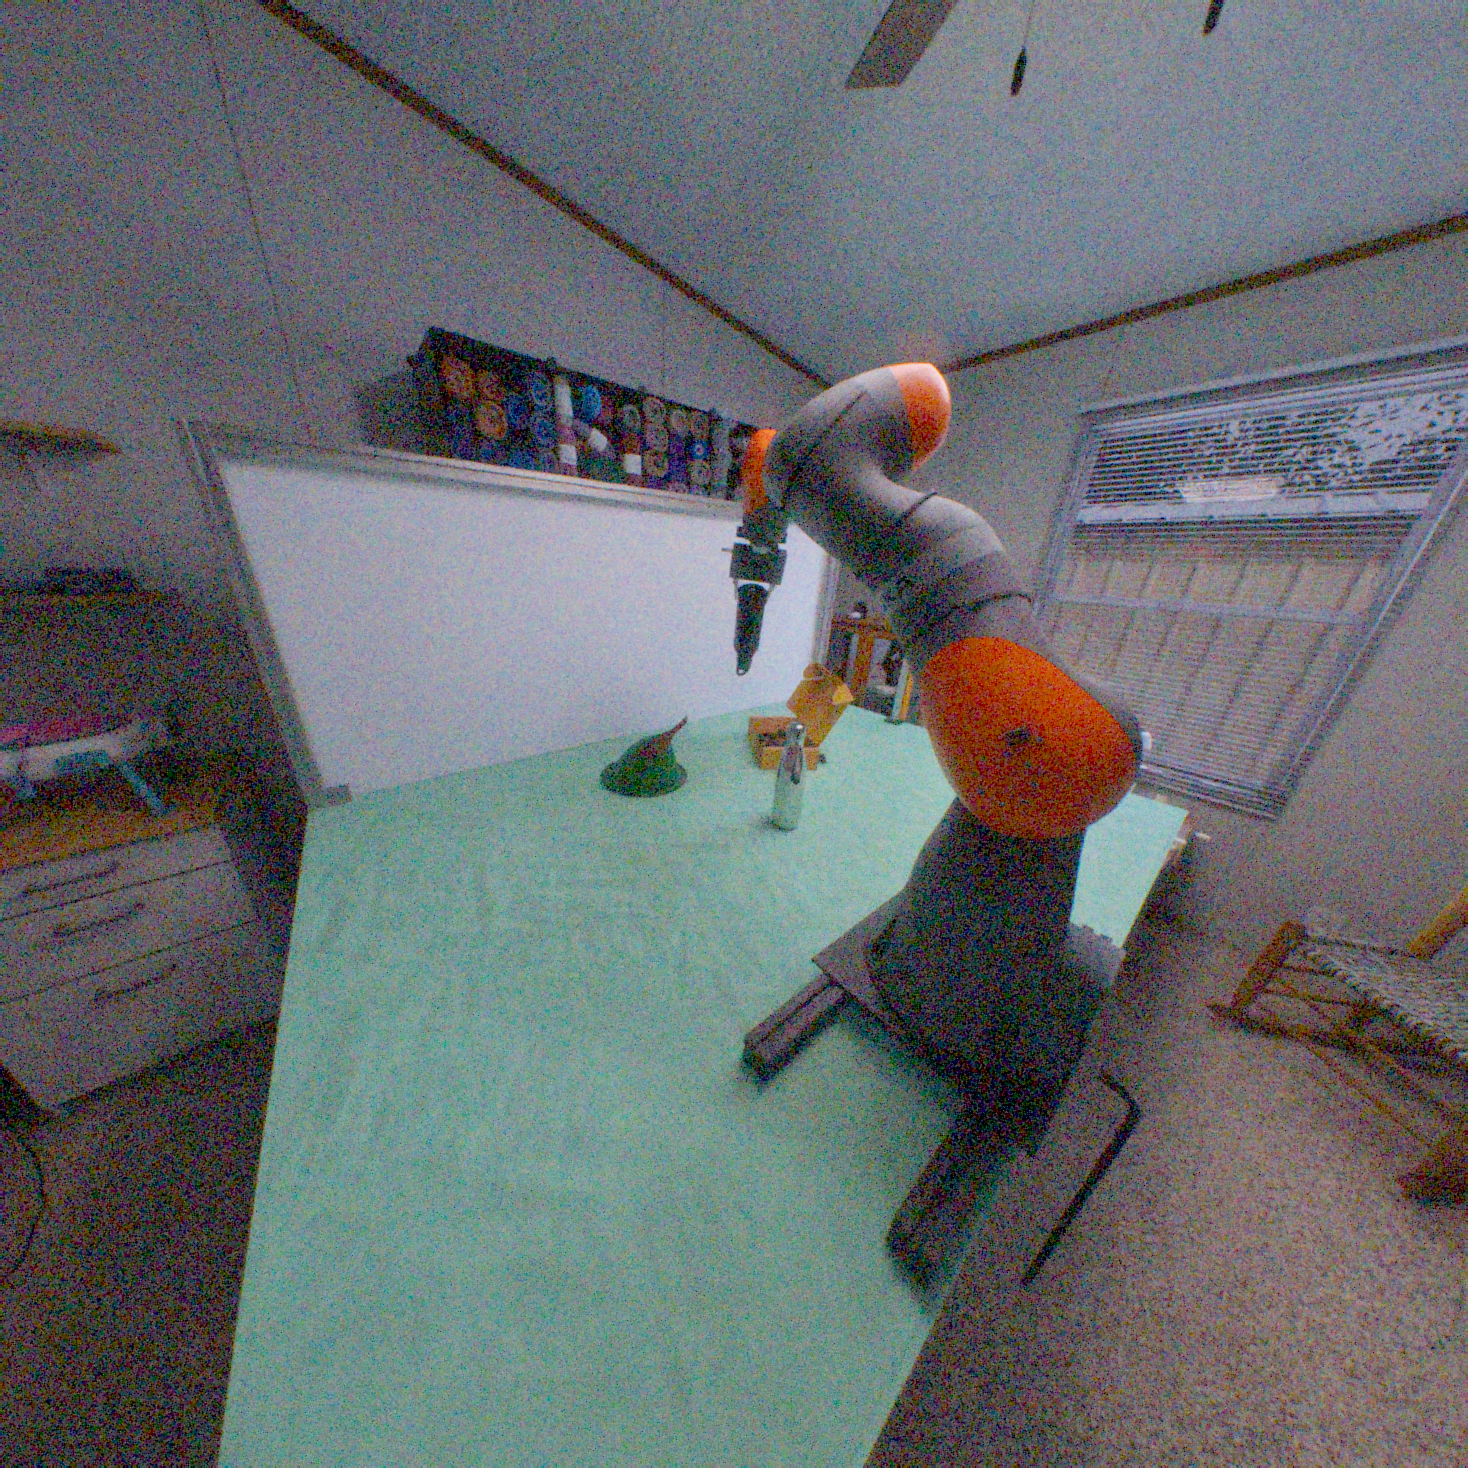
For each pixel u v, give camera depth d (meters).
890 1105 0.506
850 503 0.486
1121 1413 0.756
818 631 1.991
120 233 0.983
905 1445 0.719
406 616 1.044
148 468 1.101
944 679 0.446
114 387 1.037
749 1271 0.383
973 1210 0.426
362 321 1.253
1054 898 0.481
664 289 1.727
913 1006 0.545
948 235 1.404
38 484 1.010
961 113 1.067
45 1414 0.716
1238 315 1.438
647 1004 0.609
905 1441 0.723
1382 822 1.423
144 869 1.010
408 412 1.372
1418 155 1.028
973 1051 0.508
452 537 1.050
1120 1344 0.824
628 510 1.290
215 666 1.279
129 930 1.025
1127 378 1.655
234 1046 1.248
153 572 1.156
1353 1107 1.212
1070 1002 0.465
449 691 1.150
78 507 1.056
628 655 1.441
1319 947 1.250
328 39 1.070
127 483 1.089
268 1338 0.341
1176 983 1.570
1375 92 0.930
